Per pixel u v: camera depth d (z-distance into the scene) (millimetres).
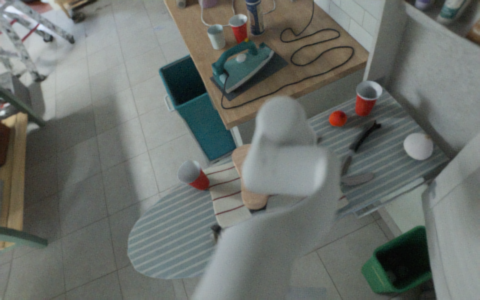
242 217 882
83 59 3068
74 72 2981
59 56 3213
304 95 1122
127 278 1771
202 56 1295
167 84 1651
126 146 2318
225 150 1957
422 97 936
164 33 3005
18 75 3144
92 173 2244
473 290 634
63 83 2925
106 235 1948
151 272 850
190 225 902
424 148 813
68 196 2176
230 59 1136
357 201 842
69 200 2155
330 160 369
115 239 1921
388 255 1549
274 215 304
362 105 930
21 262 1962
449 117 855
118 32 3196
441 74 814
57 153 2432
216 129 1729
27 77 3139
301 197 879
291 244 302
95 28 3357
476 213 612
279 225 300
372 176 866
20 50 2778
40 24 2921
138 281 1749
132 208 2017
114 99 2631
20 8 2730
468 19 682
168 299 1663
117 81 2754
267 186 407
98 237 1952
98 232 1971
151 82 2652
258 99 1106
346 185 870
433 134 959
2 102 2681
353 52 1129
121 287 1748
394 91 1070
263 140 419
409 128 928
